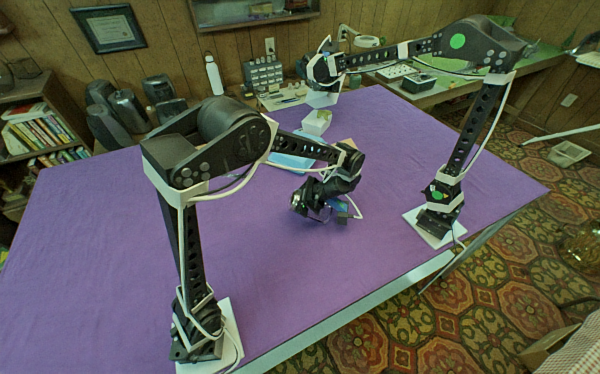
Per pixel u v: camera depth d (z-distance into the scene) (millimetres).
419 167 1001
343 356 1279
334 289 665
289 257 731
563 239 1746
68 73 1373
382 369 1240
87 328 605
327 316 619
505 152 2427
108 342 584
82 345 580
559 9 2166
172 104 1348
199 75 1695
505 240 1745
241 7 1535
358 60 686
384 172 983
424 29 2348
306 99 1057
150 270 707
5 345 582
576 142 2362
